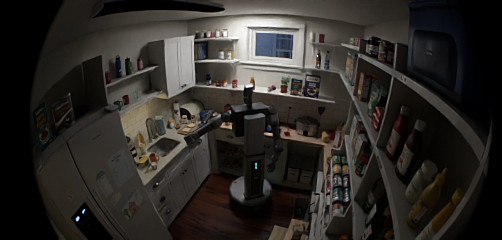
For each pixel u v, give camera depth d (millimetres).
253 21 2310
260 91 2513
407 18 748
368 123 873
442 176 249
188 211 2329
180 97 2856
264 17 2264
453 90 220
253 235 2077
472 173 212
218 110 3077
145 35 1840
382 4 702
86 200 716
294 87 2360
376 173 729
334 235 967
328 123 2635
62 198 475
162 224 1595
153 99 2265
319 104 2561
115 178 1035
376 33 1474
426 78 350
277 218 2333
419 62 369
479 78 122
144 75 2011
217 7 1336
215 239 1977
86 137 769
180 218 2195
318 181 2292
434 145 541
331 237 956
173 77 2190
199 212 2342
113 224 943
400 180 486
